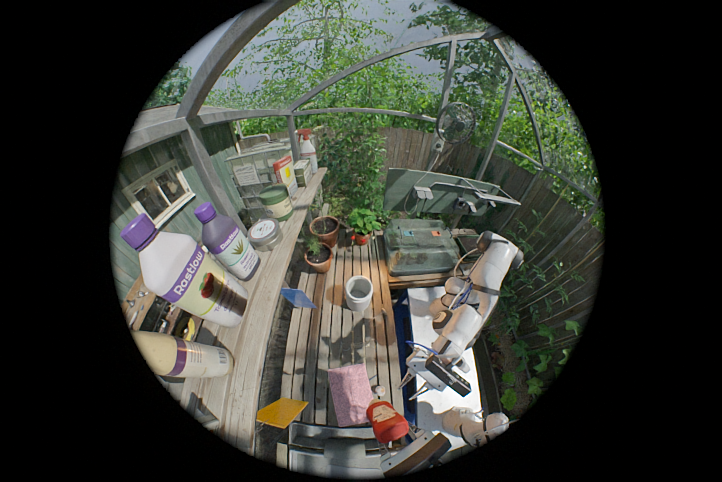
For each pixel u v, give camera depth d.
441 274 0.920
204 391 0.089
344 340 0.624
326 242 0.989
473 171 1.929
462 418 0.267
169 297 0.087
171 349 0.060
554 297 0.618
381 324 0.690
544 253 0.823
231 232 0.226
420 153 2.351
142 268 0.062
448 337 0.284
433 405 0.406
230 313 0.189
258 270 0.312
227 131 1.655
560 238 0.640
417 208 1.117
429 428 0.306
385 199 1.057
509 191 1.304
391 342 0.616
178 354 0.065
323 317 0.711
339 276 0.914
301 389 0.419
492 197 0.713
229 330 0.195
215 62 0.081
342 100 2.028
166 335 0.067
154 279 0.071
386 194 1.026
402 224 2.556
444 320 0.351
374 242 1.252
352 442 0.253
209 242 0.182
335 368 0.515
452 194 1.010
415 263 0.971
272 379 0.827
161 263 0.082
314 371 0.494
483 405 0.529
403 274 0.898
